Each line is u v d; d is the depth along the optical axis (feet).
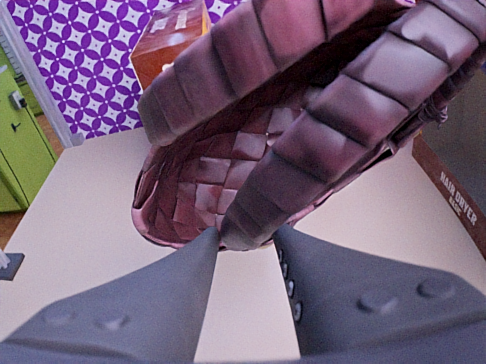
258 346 1.079
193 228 0.709
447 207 1.093
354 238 1.246
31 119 8.193
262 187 0.215
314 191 0.181
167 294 0.164
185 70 0.198
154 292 0.165
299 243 0.206
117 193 2.240
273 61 0.165
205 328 1.236
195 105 0.209
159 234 0.584
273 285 1.262
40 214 2.385
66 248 1.979
